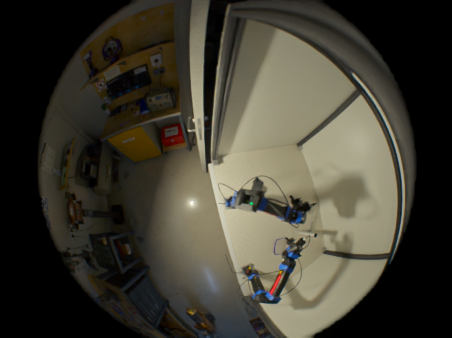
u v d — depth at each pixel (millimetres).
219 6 992
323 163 857
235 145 842
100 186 945
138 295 457
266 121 628
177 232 1392
